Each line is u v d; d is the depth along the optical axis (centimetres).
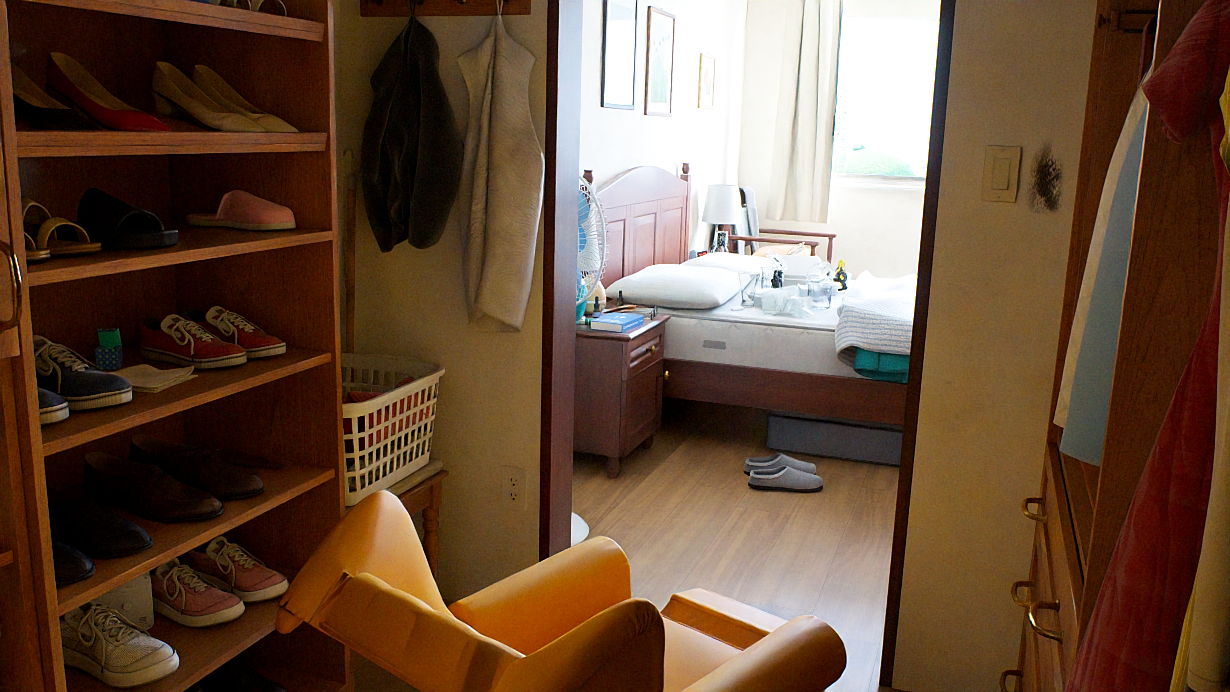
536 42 241.2
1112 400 124.6
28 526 140.5
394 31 253.3
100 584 152.4
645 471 389.5
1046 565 186.5
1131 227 133.9
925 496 229.8
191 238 177.9
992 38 207.8
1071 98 204.9
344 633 146.9
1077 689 127.1
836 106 628.5
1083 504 173.4
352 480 228.6
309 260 200.2
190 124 179.8
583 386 375.9
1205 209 117.4
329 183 195.4
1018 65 207.1
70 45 182.3
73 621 172.5
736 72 646.9
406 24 251.8
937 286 220.6
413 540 171.4
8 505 138.3
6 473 137.2
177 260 159.6
